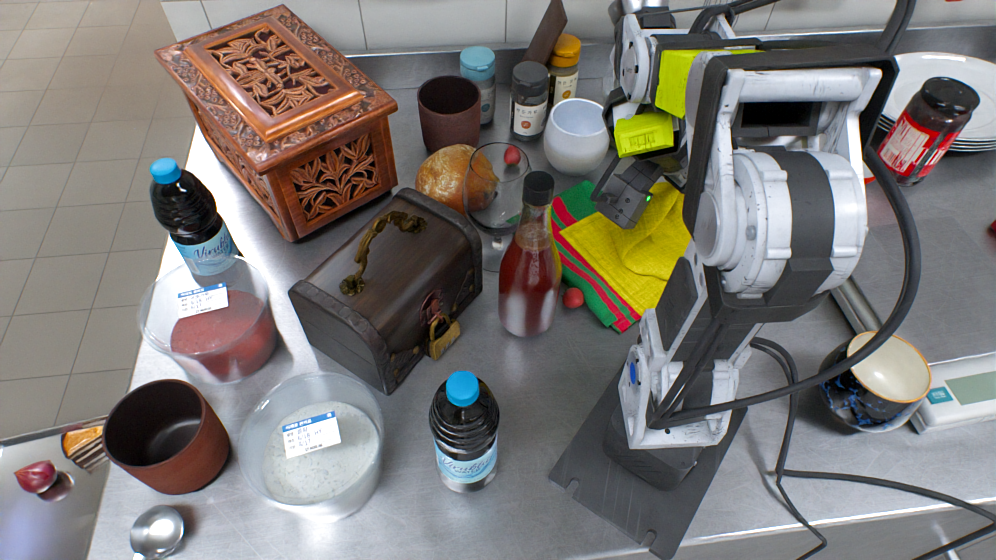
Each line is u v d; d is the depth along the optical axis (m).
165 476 0.525
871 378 0.650
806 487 0.594
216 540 0.549
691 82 0.361
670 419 0.483
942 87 0.761
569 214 0.783
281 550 0.546
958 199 0.834
